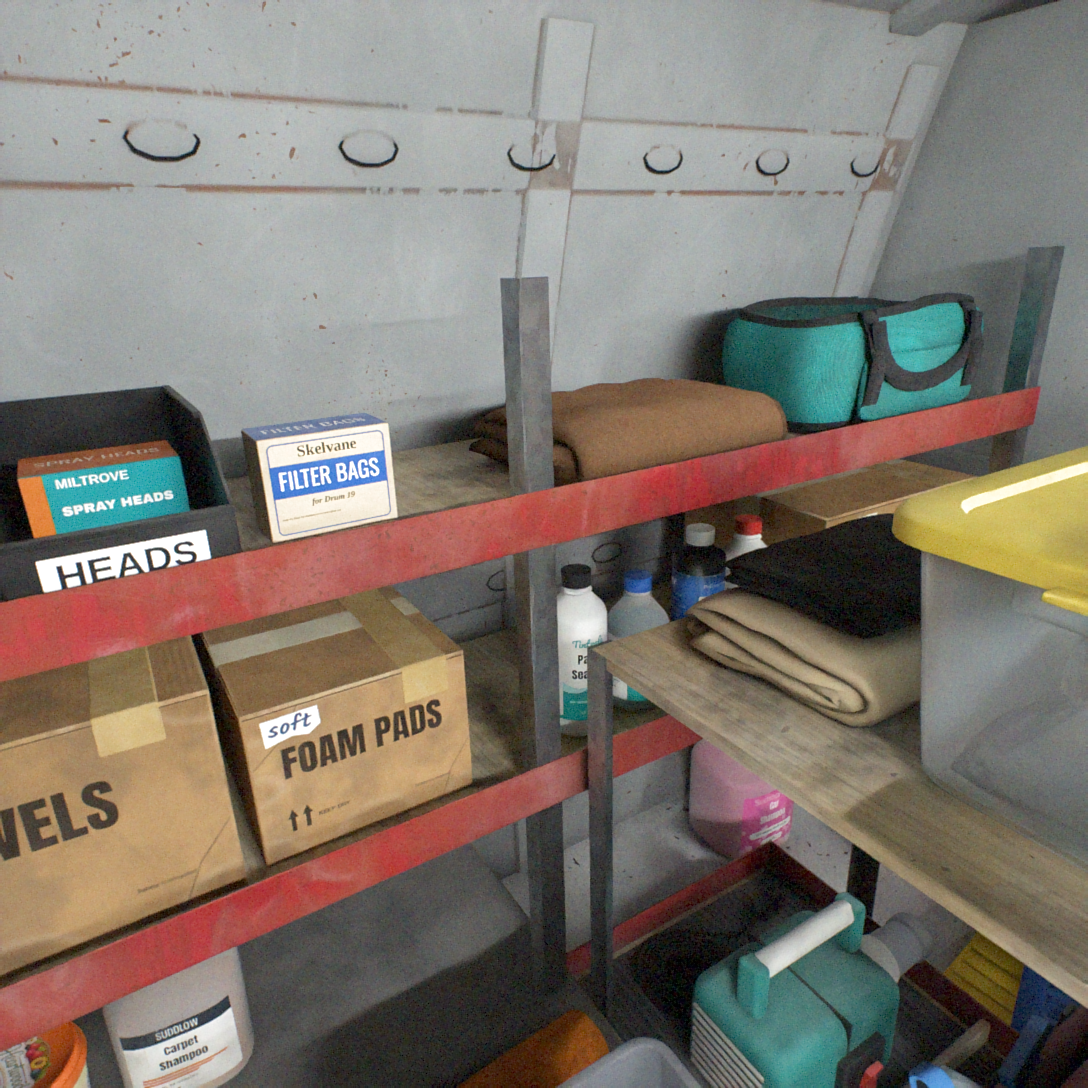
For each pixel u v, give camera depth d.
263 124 0.731
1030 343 1.057
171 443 0.763
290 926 1.019
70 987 0.601
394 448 0.991
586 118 0.896
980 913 0.450
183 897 0.672
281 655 0.762
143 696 0.620
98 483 0.608
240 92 0.712
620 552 1.278
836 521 1.008
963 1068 0.975
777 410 0.880
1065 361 1.094
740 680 0.691
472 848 1.139
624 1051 0.691
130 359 0.783
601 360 1.097
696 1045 0.932
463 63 0.795
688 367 1.192
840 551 0.718
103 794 0.612
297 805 0.715
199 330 0.802
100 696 0.622
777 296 1.215
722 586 0.941
